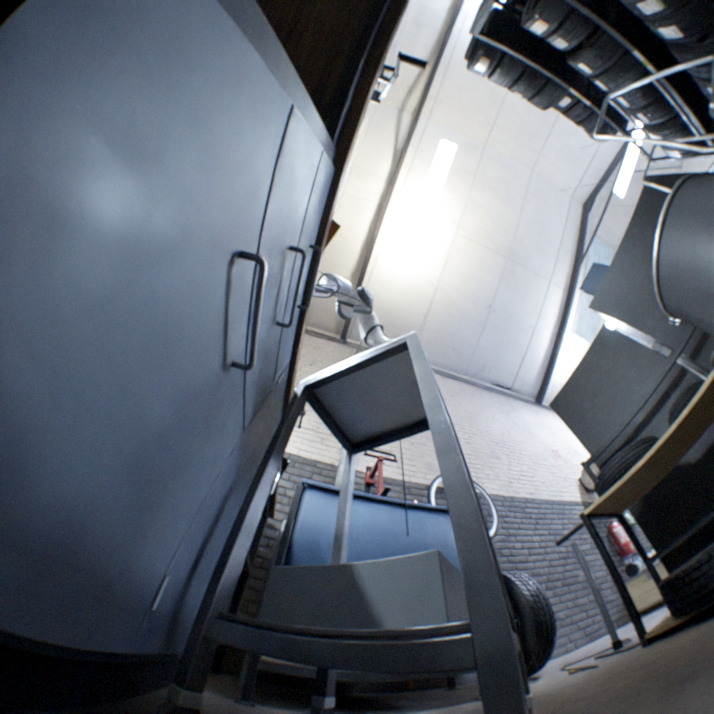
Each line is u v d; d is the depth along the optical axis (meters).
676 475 0.691
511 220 3.905
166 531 0.219
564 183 3.738
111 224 0.092
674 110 0.528
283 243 0.380
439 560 0.267
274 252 0.357
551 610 0.696
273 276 0.391
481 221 3.874
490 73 1.228
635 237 1.139
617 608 1.099
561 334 4.214
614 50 0.463
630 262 1.185
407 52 2.578
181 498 0.252
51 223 0.057
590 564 1.508
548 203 3.886
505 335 4.241
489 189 3.779
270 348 0.508
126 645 0.117
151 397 0.174
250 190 0.221
